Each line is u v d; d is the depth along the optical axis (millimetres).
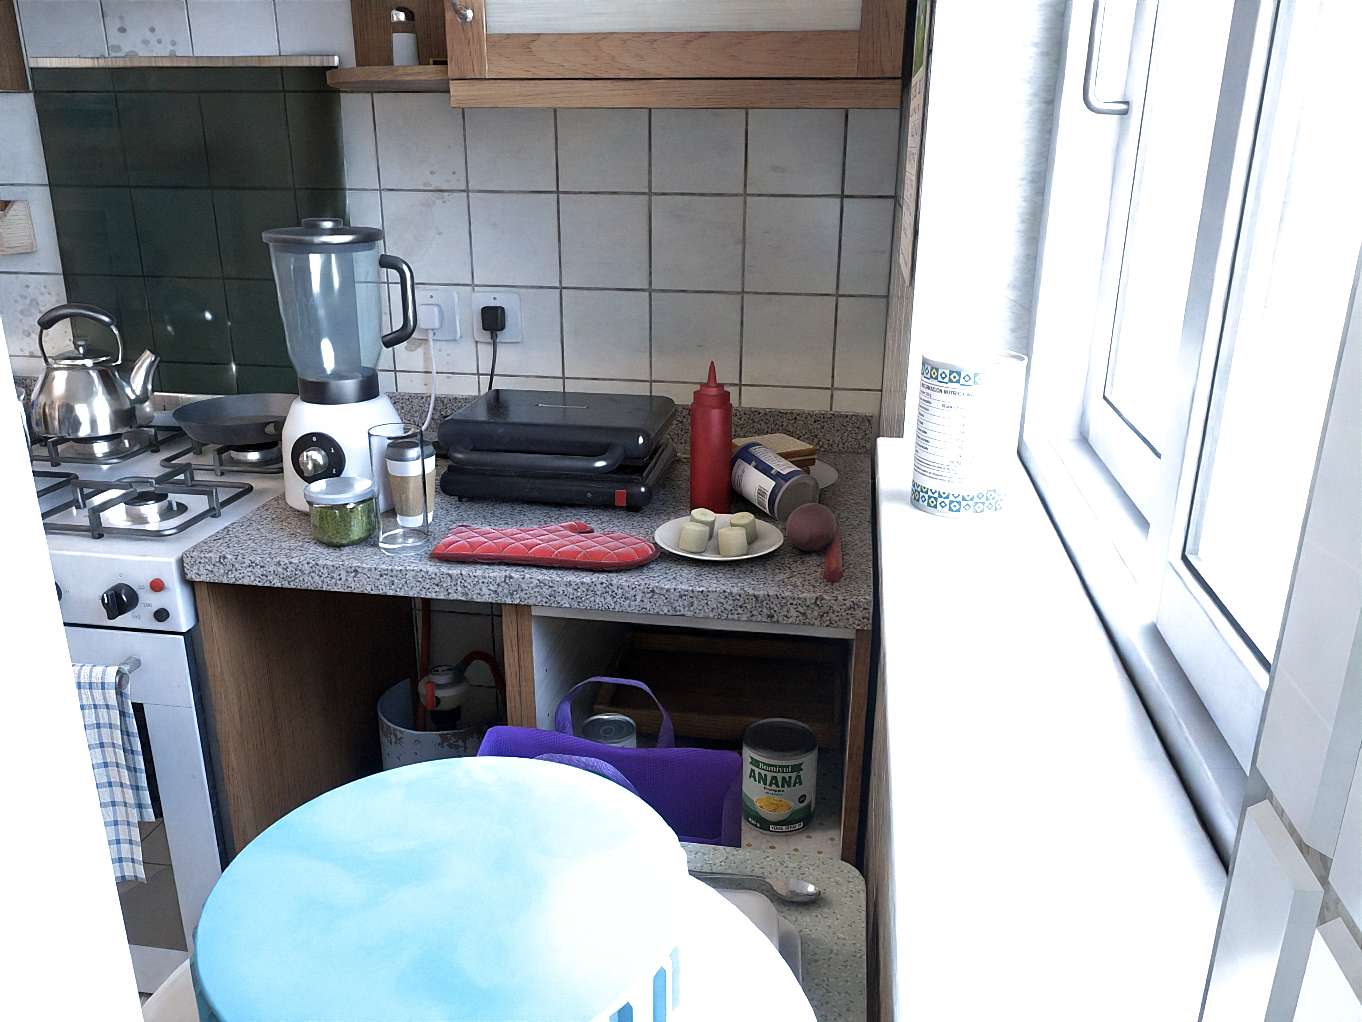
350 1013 239
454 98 1367
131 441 1813
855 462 1690
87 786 112
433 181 1727
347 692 1740
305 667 1597
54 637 106
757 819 1392
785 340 1721
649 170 1671
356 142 1727
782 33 1278
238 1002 242
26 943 105
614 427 1415
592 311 1755
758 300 1707
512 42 1330
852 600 1183
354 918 268
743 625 1236
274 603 1498
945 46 873
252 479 1624
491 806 314
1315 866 117
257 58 1683
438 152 1711
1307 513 120
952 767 461
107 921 117
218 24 1700
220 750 1416
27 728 104
